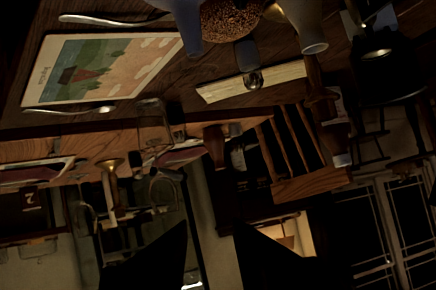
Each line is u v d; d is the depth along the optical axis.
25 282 3.182
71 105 0.968
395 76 0.742
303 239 4.210
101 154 1.461
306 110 4.180
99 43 0.711
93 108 0.995
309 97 0.704
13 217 3.256
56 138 1.174
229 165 3.667
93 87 0.882
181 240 0.226
